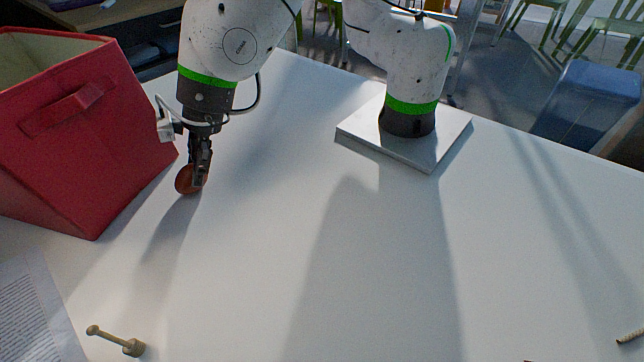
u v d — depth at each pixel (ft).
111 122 1.693
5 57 1.820
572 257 1.629
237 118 2.669
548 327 1.372
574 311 1.422
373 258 1.640
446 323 1.391
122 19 3.899
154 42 4.985
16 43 1.848
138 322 1.412
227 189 2.035
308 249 1.687
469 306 1.446
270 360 1.291
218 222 1.833
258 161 2.241
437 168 2.159
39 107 1.338
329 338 1.351
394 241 1.718
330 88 3.049
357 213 1.869
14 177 1.303
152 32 4.281
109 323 1.411
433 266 1.601
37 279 1.576
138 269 1.611
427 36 1.824
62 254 1.684
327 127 2.550
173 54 5.027
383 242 1.714
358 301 1.470
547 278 1.544
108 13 3.914
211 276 1.576
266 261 1.636
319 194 1.990
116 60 1.644
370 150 2.318
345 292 1.504
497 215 1.844
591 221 1.801
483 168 2.153
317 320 1.408
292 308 1.450
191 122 1.660
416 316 1.415
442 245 1.694
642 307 1.432
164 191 2.029
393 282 1.539
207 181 2.093
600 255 1.635
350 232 1.767
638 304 1.442
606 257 1.626
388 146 2.260
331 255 1.657
